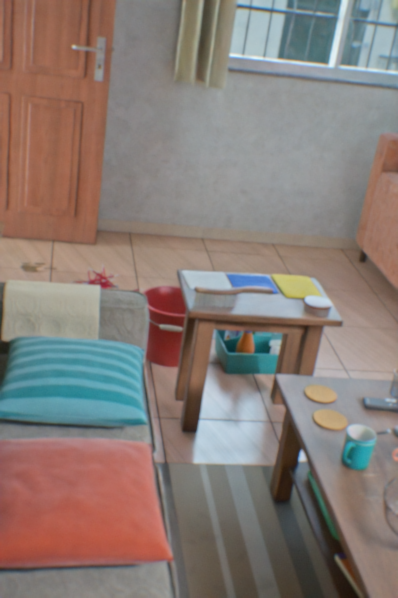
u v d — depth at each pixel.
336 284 4.465
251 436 3.014
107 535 1.685
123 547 1.686
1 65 4.043
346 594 2.155
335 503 2.040
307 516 2.428
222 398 3.228
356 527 1.968
